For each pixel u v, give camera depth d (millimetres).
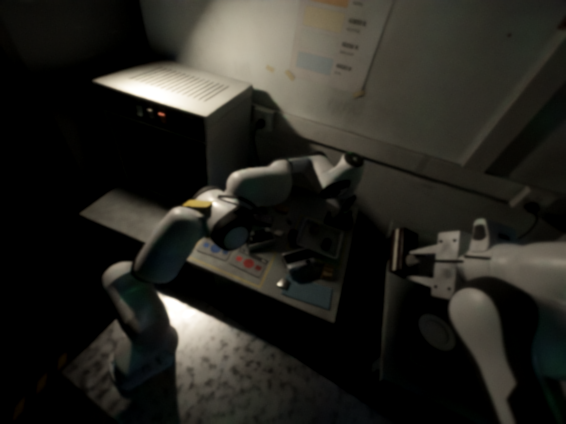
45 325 1473
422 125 980
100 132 1099
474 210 1117
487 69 816
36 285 1622
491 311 311
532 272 356
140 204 1133
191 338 963
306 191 1342
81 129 1018
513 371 283
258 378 900
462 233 500
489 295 319
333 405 874
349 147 1115
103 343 916
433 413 1285
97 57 983
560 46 715
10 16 727
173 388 851
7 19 724
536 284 354
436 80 878
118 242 1288
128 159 1151
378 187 1214
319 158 880
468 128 933
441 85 882
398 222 1266
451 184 1082
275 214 1196
